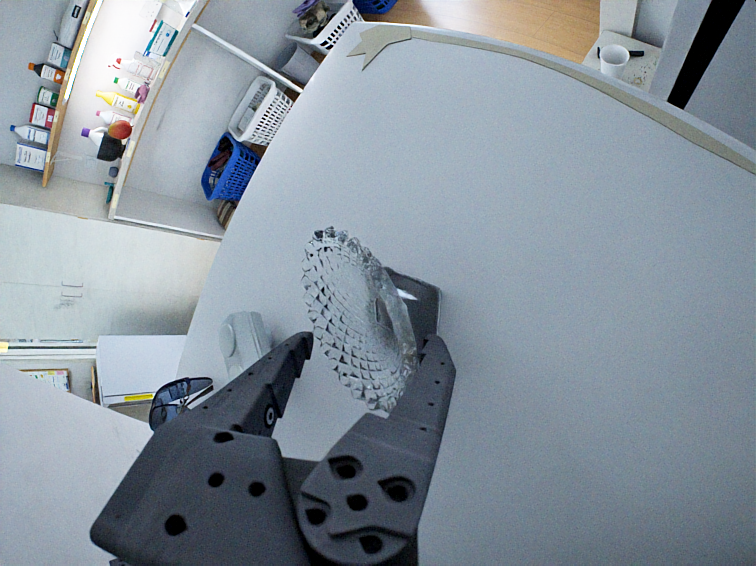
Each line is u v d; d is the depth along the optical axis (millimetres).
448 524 121
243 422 67
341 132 187
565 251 106
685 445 67
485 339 124
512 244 120
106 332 1690
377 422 57
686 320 73
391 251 156
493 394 119
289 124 226
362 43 184
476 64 131
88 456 333
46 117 862
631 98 85
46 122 876
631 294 88
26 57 677
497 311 122
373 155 169
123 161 1118
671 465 68
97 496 299
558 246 108
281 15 1348
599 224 97
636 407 82
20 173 933
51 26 670
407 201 153
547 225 111
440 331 137
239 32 1298
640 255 87
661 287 81
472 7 981
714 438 60
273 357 97
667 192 79
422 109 151
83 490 280
